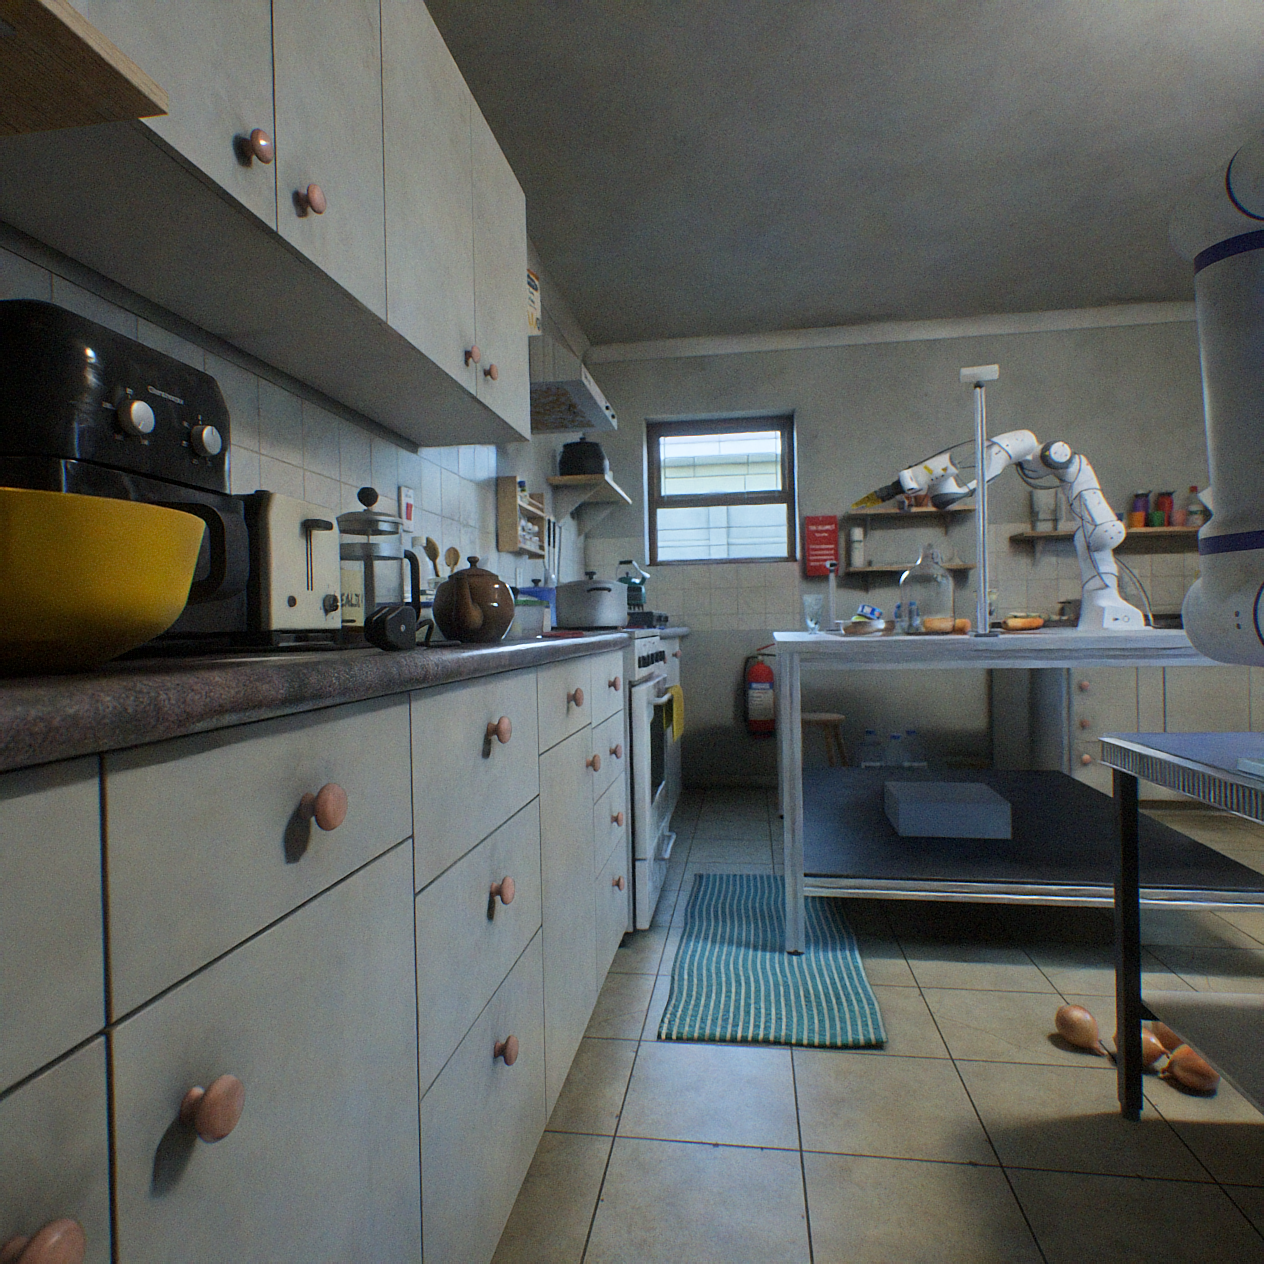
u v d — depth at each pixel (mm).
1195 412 4057
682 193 2897
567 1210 1248
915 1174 1313
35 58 624
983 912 2472
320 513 1037
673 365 4456
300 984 621
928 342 4249
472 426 2067
